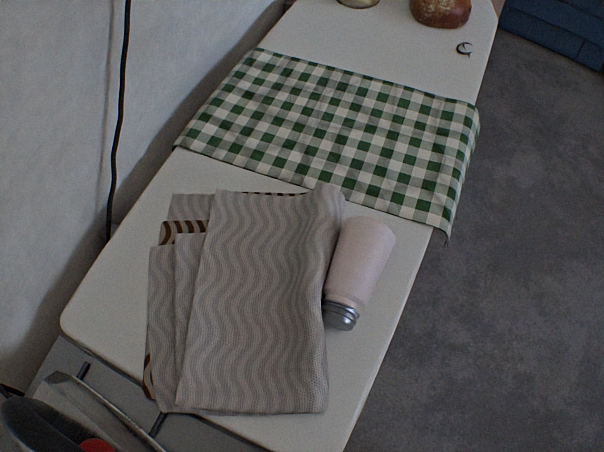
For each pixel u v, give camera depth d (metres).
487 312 1.393
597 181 1.653
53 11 0.368
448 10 0.691
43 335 0.517
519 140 1.750
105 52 0.460
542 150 1.727
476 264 1.478
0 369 0.451
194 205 0.547
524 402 1.240
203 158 0.584
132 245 0.521
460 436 1.200
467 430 1.208
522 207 1.590
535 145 1.739
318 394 0.411
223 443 0.419
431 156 0.582
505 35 2.102
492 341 1.344
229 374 0.439
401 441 1.200
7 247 0.420
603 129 1.799
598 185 1.643
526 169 1.677
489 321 1.377
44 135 0.422
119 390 0.443
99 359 0.473
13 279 0.441
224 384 0.431
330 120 0.613
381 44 0.698
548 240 1.521
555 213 1.577
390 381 1.291
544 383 1.266
